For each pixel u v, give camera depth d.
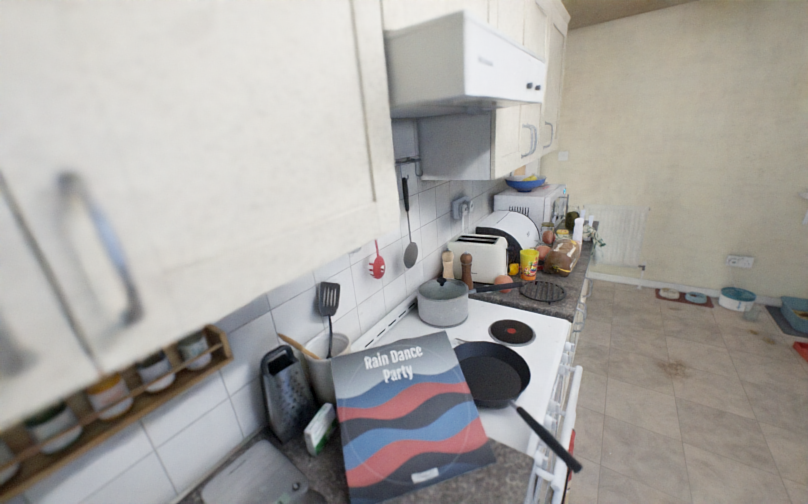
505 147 1.219
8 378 0.243
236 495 0.637
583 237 1.792
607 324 2.529
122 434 0.567
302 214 0.462
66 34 0.245
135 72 0.288
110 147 0.274
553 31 1.642
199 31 0.325
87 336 0.277
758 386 1.854
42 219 0.247
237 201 0.380
